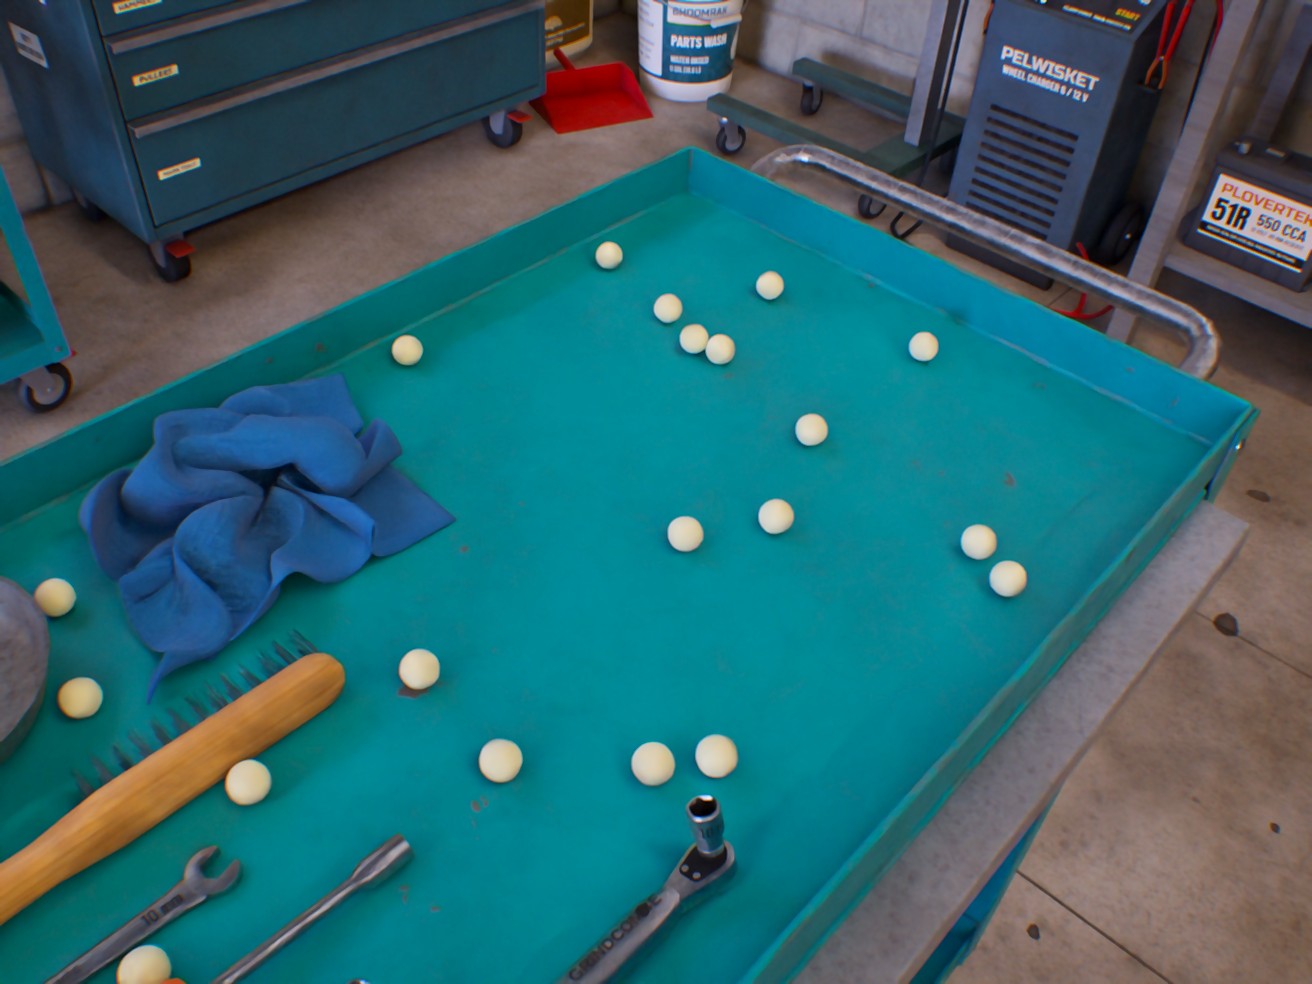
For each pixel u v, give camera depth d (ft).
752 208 2.981
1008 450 2.348
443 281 2.584
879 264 2.778
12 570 1.978
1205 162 8.293
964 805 1.761
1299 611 5.804
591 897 1.580
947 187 9.086
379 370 2.452
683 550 2.075
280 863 1.595
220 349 7.045
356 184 8.682
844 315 2.692
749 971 1.380
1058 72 7.101
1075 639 2.007
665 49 9.777
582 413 2.373
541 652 1.899
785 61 10.495
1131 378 2.446
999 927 4.463
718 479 2.240
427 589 1.991
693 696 1.846
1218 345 2.481
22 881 1.477
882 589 2.041
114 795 1.550
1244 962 4.391
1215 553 2.205
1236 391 7.210
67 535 2.046
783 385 2.477
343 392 2.312
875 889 1.650
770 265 2.844
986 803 1.765
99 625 1.896
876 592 2.034
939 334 2.652
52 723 1.748
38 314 5.982
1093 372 2.505
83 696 1.724
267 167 7.382
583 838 1.647
